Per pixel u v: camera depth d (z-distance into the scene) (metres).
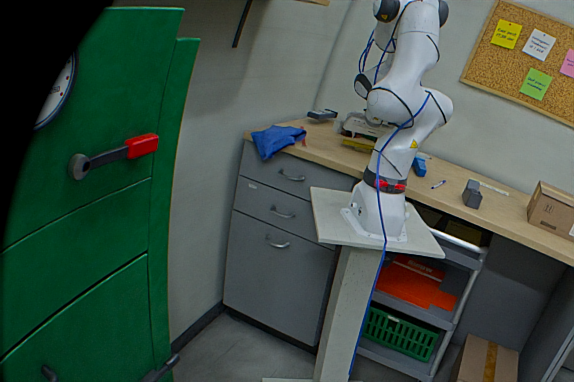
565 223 1.575
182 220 1.253
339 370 1.410
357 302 1.278
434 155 1.949
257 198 1.486
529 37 1.634
